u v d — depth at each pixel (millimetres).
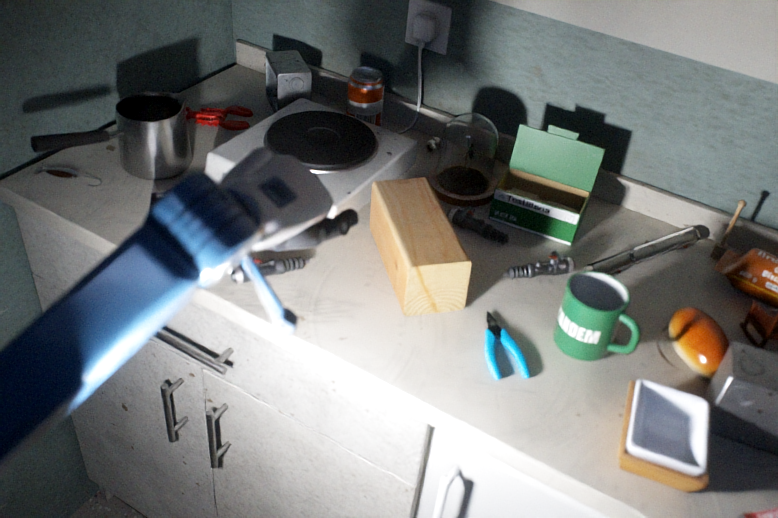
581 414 918
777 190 1158
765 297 1098
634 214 1276
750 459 888
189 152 1246
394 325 1009
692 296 1117
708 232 1234
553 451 870
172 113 1255
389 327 1005
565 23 1194
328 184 1154
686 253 1201
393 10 1341
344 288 1058
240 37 1559
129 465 1527
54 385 615
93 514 1733
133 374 1308
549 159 1206
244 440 1225
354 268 1094
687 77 1141
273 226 772
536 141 1203
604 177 1279
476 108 1357
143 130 1163
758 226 1190
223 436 1255
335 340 977
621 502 825
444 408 905
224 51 1562
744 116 1127
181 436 1336
